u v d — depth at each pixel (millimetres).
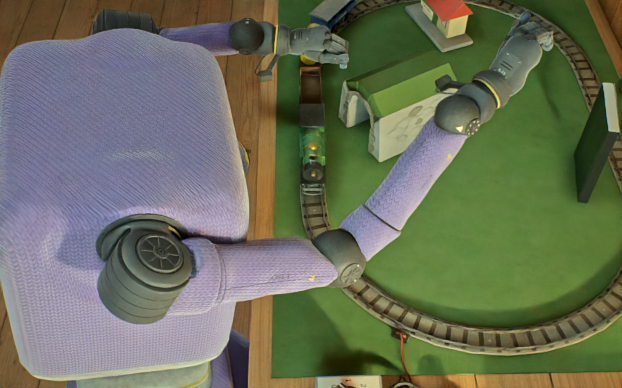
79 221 946
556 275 1411
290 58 1834
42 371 1174
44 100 1054
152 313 940
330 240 1112
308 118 1555
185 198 984
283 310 1353
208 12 3162
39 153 984
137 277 900
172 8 3178
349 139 1648
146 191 964
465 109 1096
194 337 1190
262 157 1612
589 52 1863
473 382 1265
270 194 1541
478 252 1445
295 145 1634
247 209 1044
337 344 1308
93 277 1030
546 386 1262
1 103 1067
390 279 1401
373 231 1115
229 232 1025
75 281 1027
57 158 983
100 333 1119
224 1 3216
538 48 1121
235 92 2823
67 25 3091
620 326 1339
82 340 1122
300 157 1509
